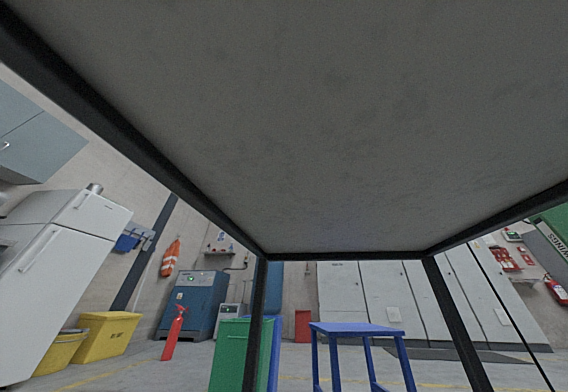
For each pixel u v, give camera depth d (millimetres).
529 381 1455
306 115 177
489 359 2000
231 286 3643
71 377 1411
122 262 2484
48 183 1826
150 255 2909
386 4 111
